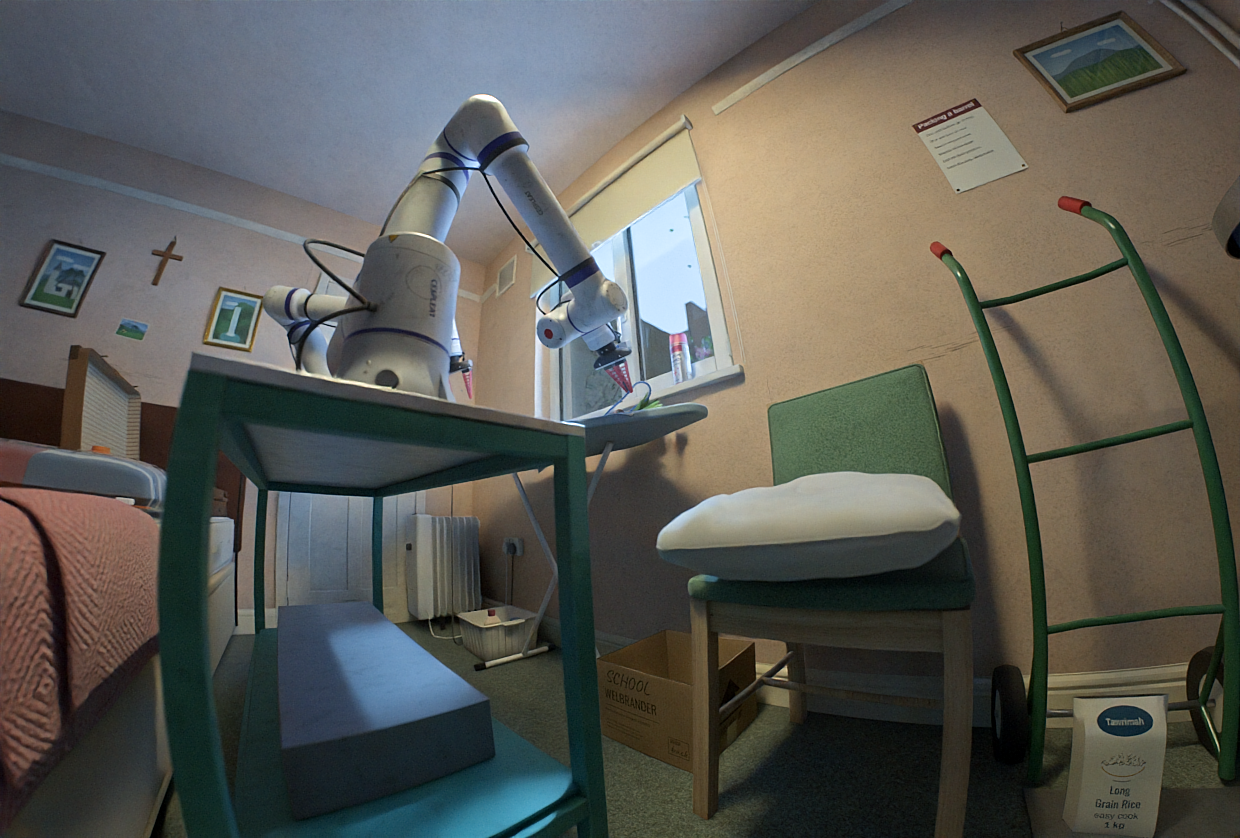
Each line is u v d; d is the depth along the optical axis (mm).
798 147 1045
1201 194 268
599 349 1158
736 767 610
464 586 1844
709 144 1329
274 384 251
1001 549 575
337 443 476
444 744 391
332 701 385
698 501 1164
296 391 266
